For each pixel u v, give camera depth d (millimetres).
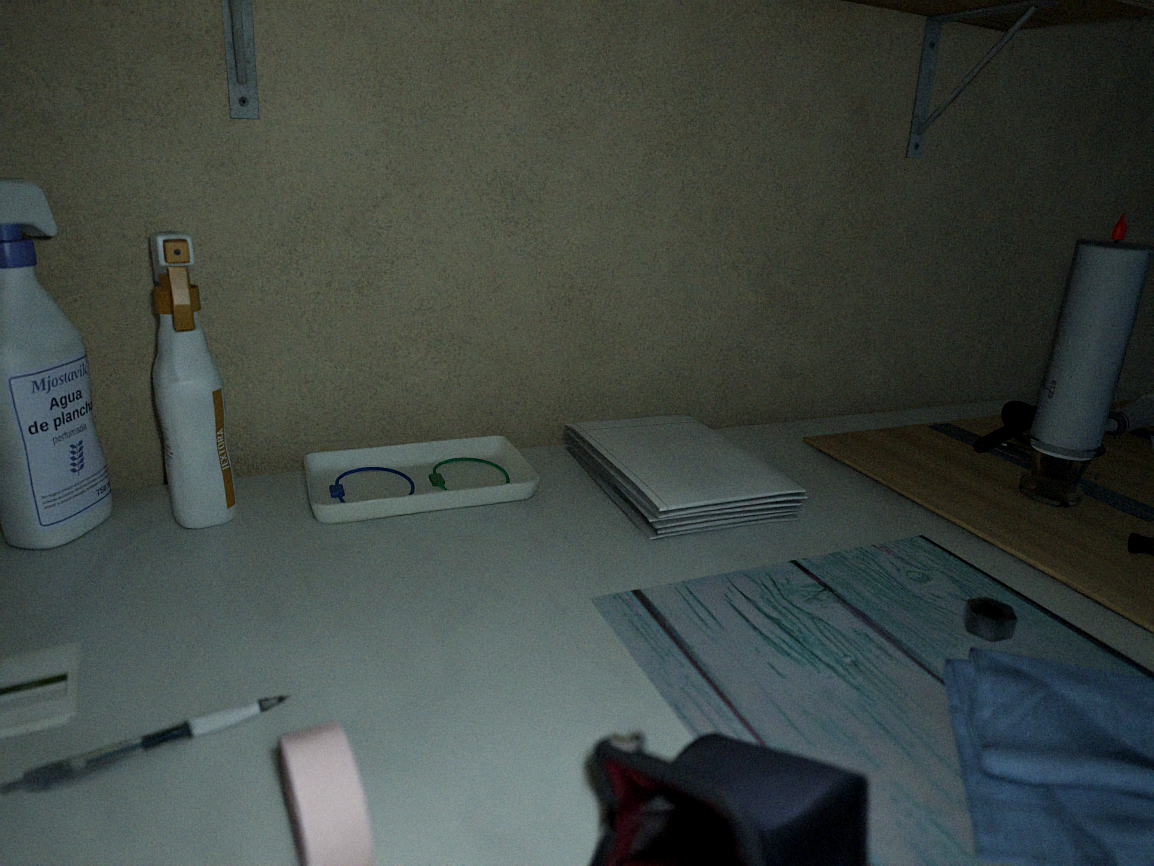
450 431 813
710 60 783
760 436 883
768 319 920
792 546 627
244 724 403
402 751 391
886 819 359
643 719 423
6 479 539
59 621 480
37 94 580
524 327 805
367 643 478
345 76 662
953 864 334
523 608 524
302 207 685
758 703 438
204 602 511
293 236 690
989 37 904
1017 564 610
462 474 733
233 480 620
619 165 785
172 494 601
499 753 393
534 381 831
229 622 491
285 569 557
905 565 601
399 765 382
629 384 877
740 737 410
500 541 614
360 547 594
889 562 605
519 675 455
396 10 659
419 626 498
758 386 948
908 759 397
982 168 968
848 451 810
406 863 327
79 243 627
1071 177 1035
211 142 640
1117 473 781
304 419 750
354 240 712
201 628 483
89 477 586
